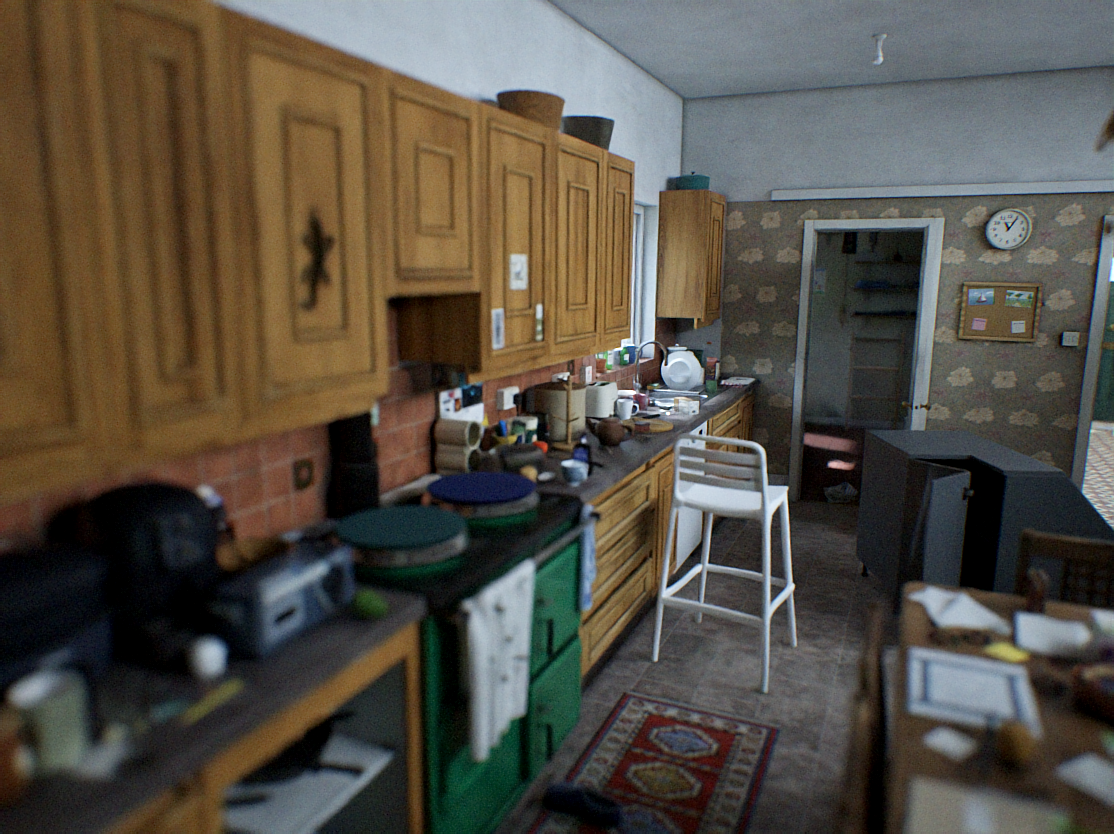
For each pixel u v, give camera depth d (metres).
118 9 1.458
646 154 5.279
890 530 4.141
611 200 3.797
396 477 2.968
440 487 2.703
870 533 4.420
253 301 1.809
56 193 1.374
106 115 1.452
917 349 4.899
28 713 1.266
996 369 5.398
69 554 1.506
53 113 1.358
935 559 3.621
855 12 3.919
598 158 3.604
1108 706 1.741
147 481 1.814
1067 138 5.030
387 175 2.217
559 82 3.982
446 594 2.044
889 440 4.227
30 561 1.445
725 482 3.306
